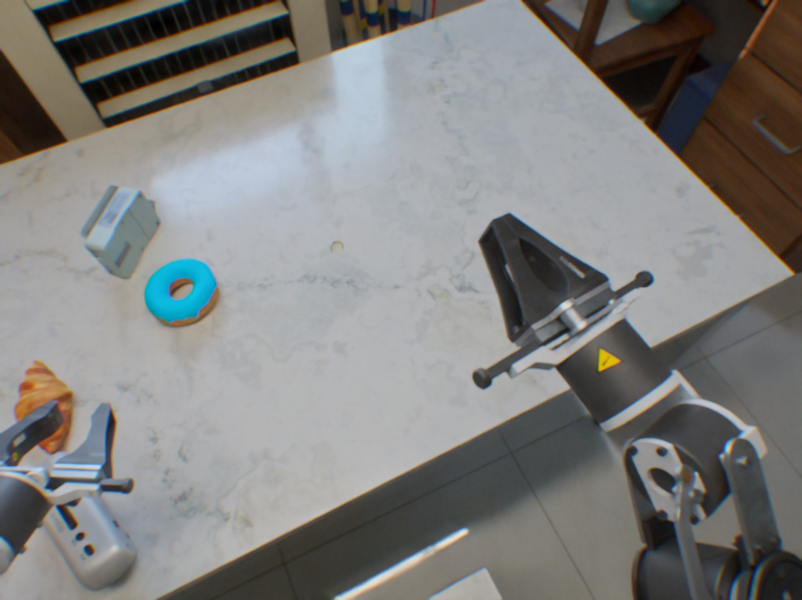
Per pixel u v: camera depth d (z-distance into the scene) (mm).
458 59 992
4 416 694
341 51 1011
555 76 964
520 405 684
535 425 1403
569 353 348
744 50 1237
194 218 836
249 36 1135
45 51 931
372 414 683
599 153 877
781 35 1149
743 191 1381
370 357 719
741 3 1790
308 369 714
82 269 797
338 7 1590
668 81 1583
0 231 833
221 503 637
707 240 793
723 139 1376
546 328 351
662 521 360
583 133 898
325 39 1166
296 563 1264
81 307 767
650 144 883
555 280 385
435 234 810
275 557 1272
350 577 1248
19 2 860
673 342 983
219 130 923
